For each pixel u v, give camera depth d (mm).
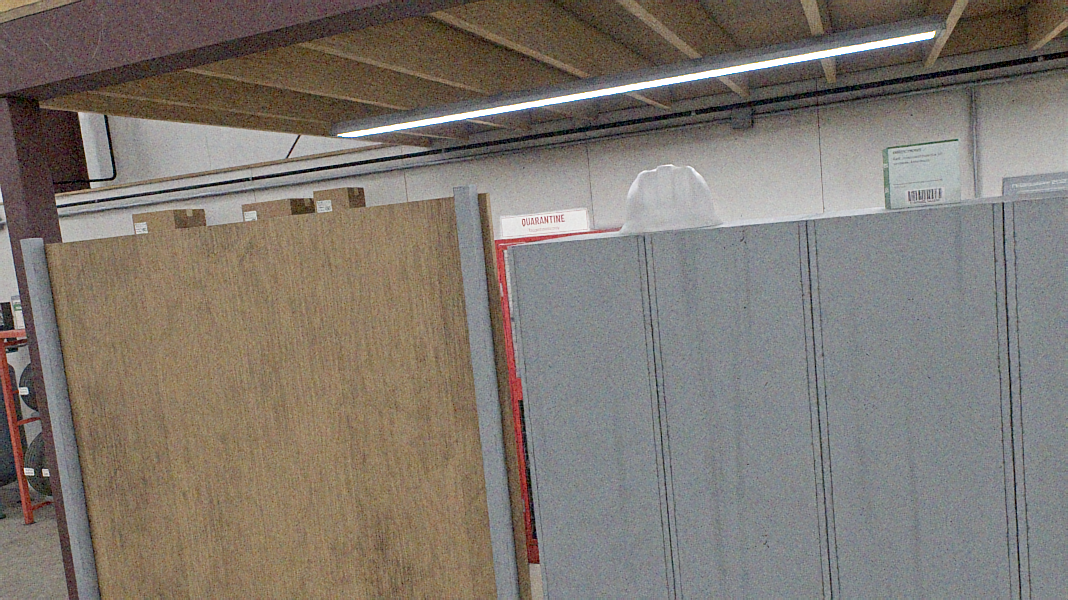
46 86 2223
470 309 1661
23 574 4850
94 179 6598
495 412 1684
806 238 1400
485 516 1762
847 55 3681
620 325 1562
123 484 2233
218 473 2079
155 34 2011
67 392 2270
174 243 2032
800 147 3852
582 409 1620
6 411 6040
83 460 2287
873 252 1359
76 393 2261
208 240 1984
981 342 1312
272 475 2004
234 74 2307
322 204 4643
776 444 1470
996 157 3534
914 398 1364
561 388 1633
